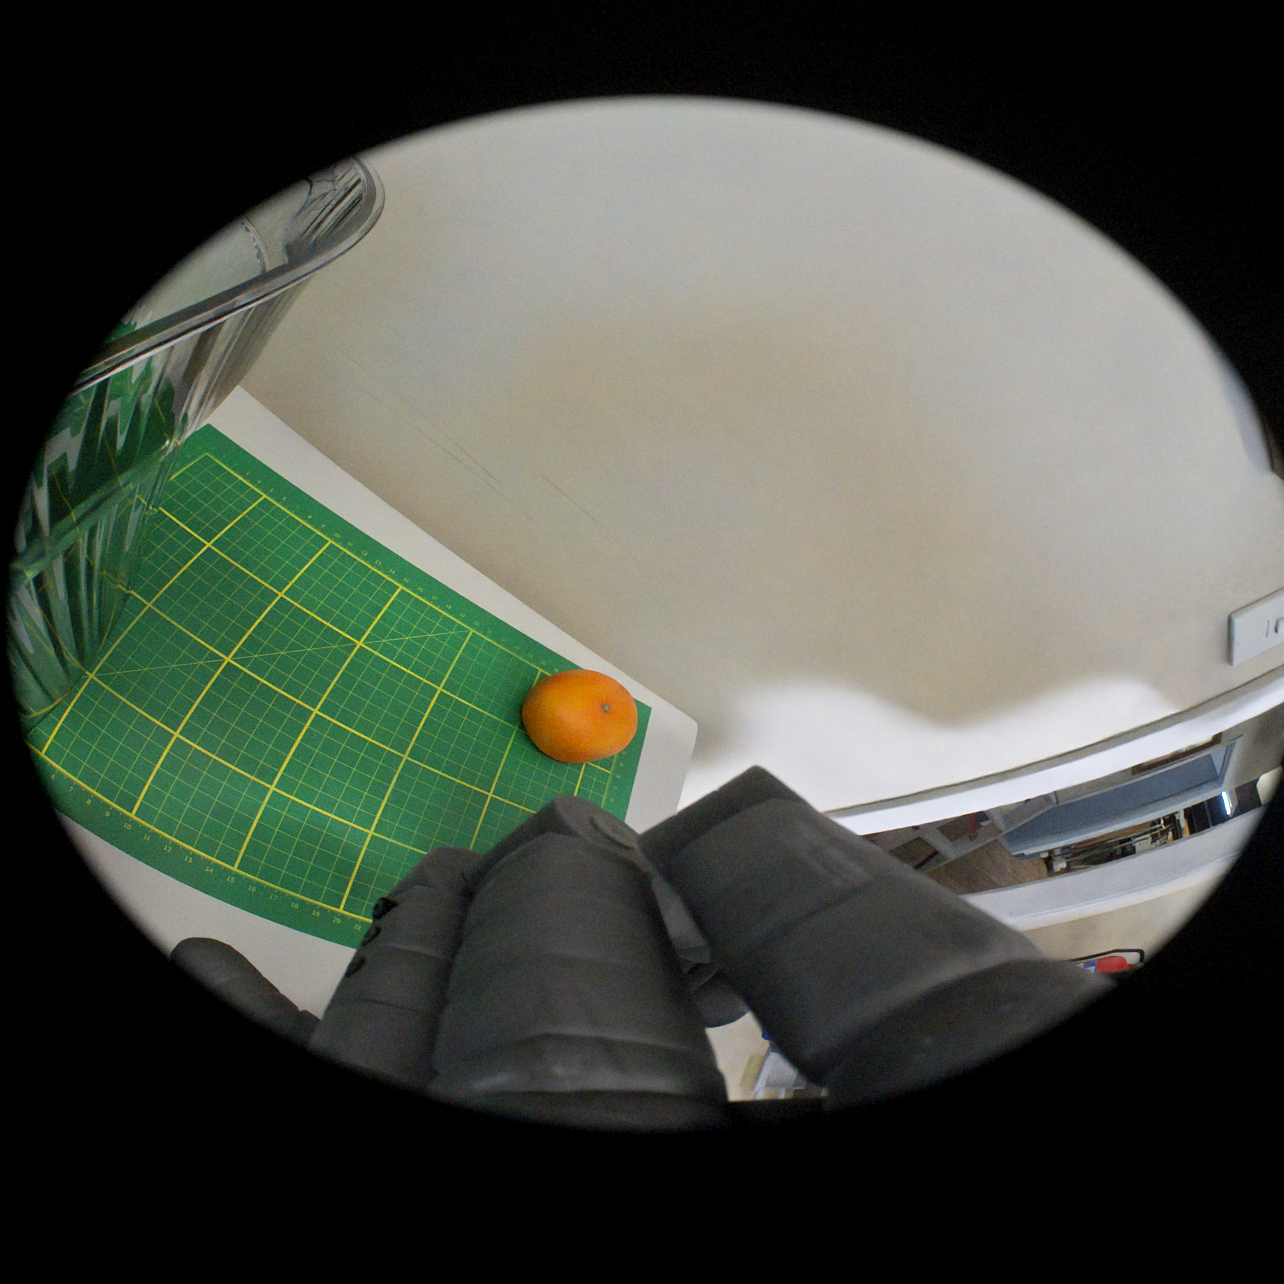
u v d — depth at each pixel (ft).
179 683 0.581
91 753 0.426
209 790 0.546
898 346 0.668
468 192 0.544
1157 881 2.464
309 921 0.540
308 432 0.959
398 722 0.832
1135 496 0.729
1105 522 0.789
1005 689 1.171
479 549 1.138
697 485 0.932
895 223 0.507
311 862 0.601
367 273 0.671
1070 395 0.639
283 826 0.602
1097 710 1.166
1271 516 0.622
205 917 0.434
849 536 0.951
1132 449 0.667
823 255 0.579
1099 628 0.971
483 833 0.833
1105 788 9.258
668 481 0.936
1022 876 12.970
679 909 0.182
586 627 1.264
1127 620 0.935
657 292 0.673
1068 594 0.929
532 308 0.717
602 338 0.748
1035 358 0.614
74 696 0.436
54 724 0.393
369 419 0.920
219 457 0.752
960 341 0.633
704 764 1.655
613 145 0.466
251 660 0.688
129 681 0.518
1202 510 0.691
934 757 1.435
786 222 0.546
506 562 1.153
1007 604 0.985
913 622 1.073
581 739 0.922
